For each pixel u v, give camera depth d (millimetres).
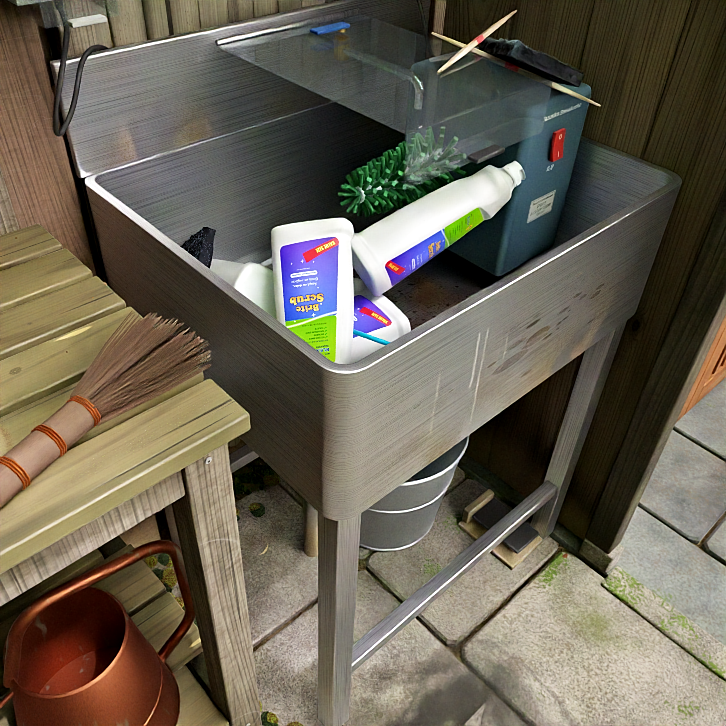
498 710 1194
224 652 823
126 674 805
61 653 951
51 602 741
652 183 989
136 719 837
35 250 771
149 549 812
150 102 907
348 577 884
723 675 1246
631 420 1194
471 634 1311
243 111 1009
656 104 965
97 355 605
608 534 1345
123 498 544
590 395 1189
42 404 597
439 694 1210
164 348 620
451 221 905
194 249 946
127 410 590
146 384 604
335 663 1003
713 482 1585
